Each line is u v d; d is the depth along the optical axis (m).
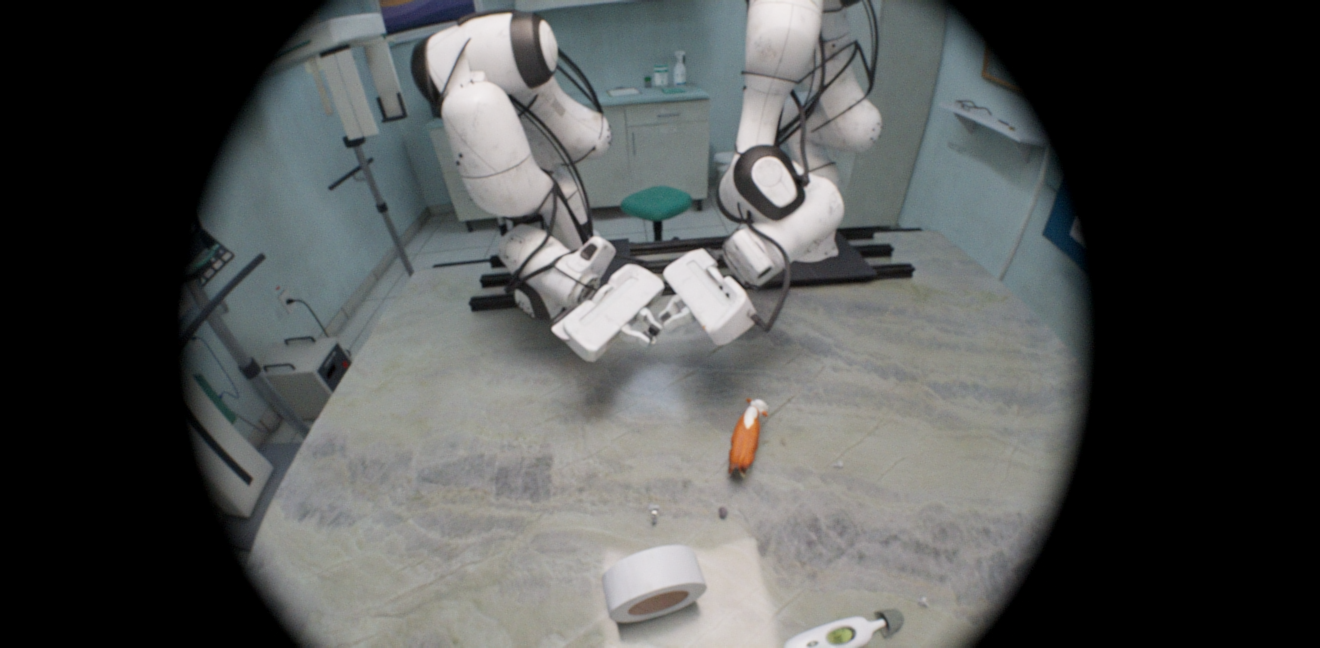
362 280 2.586
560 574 0.528
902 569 0.490
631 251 1.170
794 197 0.540
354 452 0.700
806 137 0.871
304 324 2.037
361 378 0.854
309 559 0.543
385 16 2.536
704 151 2.880
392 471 0.666
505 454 0.683
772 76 0.561
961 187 2.052
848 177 2.489
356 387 0.832
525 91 0.655
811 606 0.472
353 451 0.702
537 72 0.521
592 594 0.506
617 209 3.365
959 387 0.717
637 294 0.659
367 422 0.755
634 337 0.622
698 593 0.455
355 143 1.617
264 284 1.769
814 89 0.766
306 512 0.606
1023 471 0.567
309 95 2.046
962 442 0.626
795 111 0.858
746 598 0.488
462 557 0.550
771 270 0.566
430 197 3.514
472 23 0.492
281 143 1.858
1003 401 0.679
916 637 0.423
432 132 2.671
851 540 0.530
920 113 2.199
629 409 0.741
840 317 0.901
